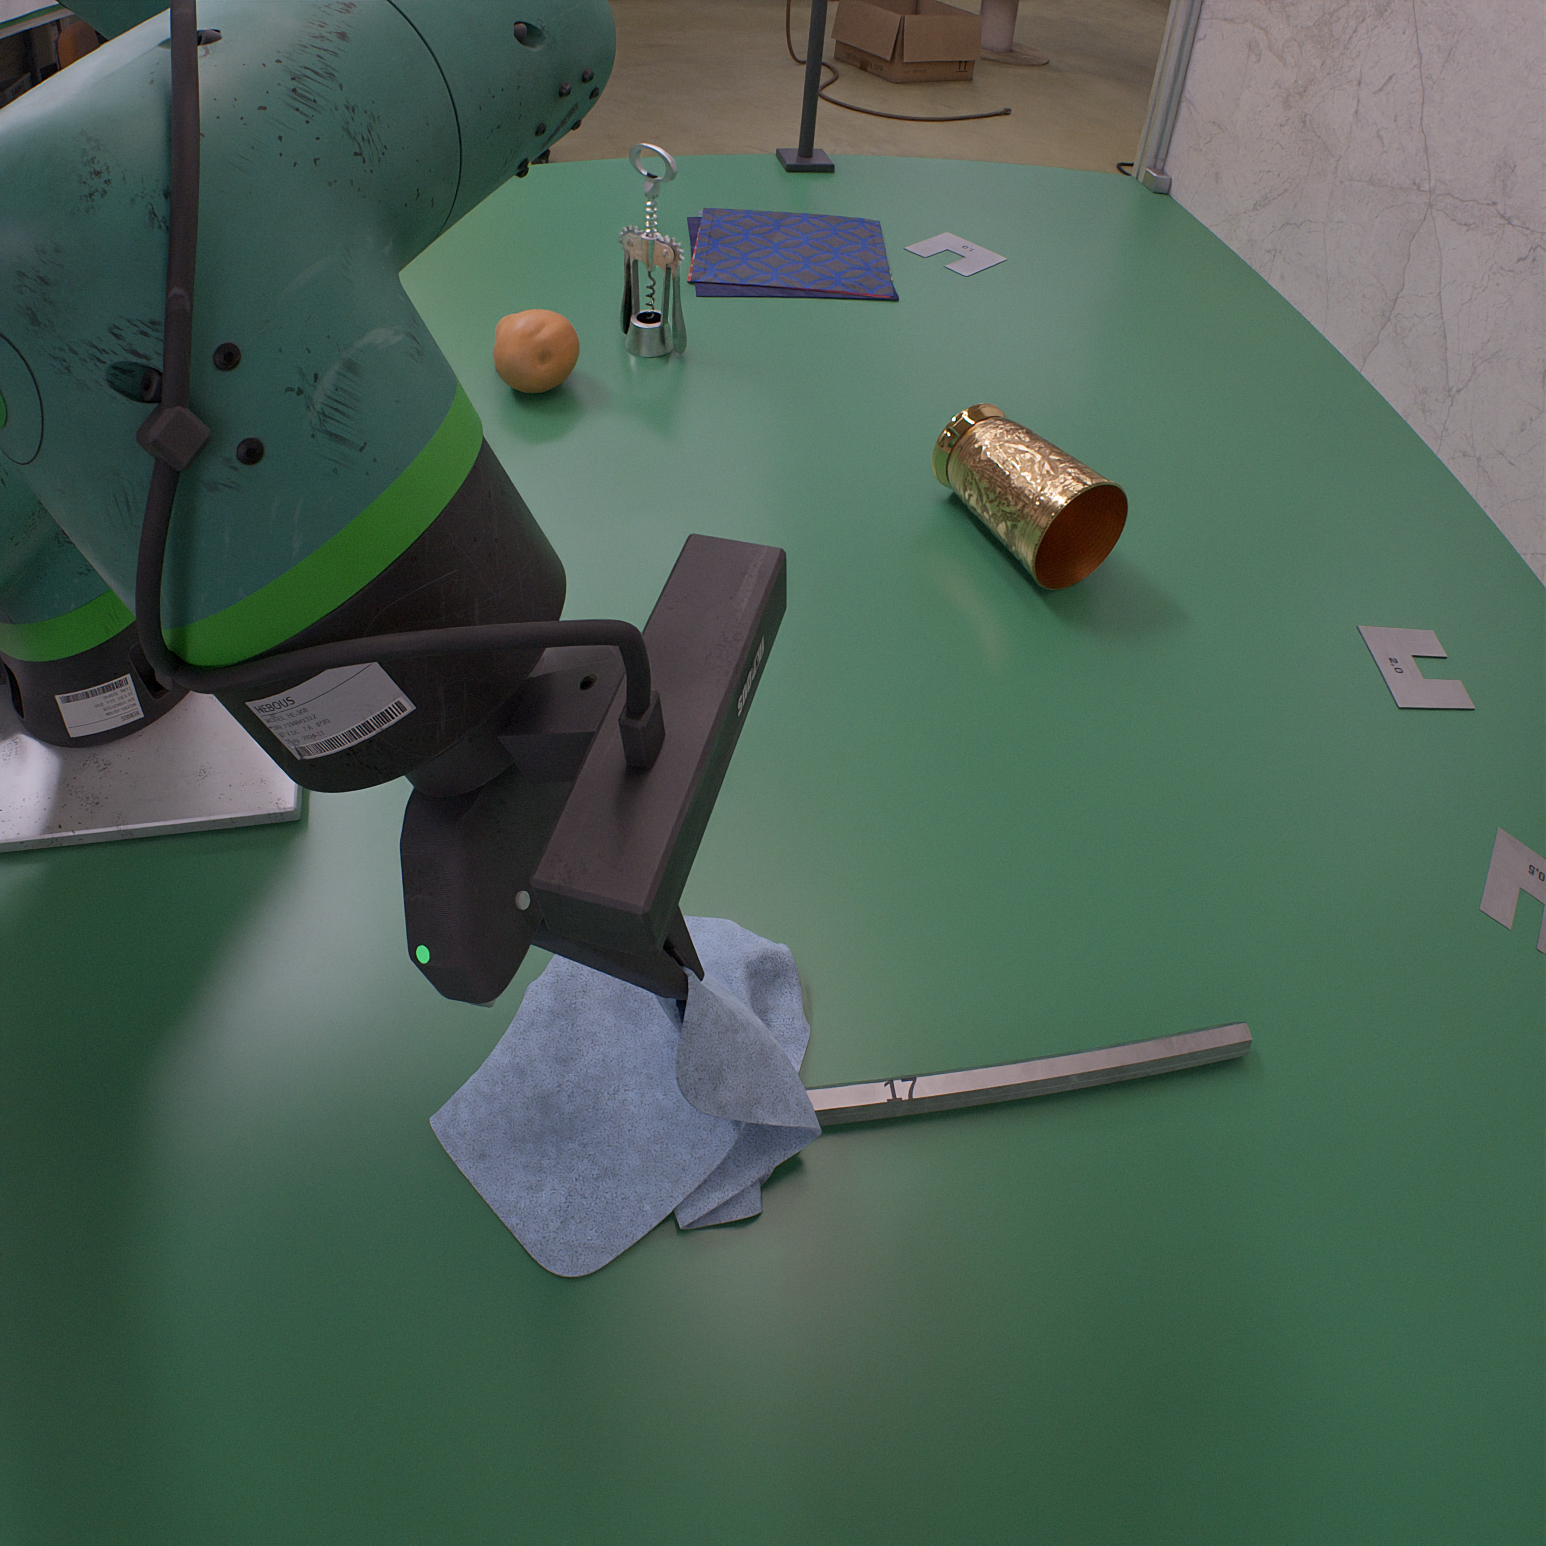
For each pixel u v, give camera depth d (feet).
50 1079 1.461
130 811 1.765
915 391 2.827
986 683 2.150
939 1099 1.543
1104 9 19.019
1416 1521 1.103
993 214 3.736
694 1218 1.416
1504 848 1.956
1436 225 2.695
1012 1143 1.549
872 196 3.743
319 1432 1.185
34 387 0.575
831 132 10.775
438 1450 1.194
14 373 0.565
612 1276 1.387
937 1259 1.428
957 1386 1.304
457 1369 1.275
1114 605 2.331
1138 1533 1.147
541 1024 1.528
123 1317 1.238
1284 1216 1.465
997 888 1.844
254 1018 1.586
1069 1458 1.230
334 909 1.728
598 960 1.203
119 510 0.653
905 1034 1.661
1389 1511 1.122
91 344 0.567
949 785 1.981
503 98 0.801
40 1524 0.988
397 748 0.848
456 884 0.981
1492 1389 1.232
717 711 0.913
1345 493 2.739
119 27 0.778
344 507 0.719
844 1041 1.648
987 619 2.269
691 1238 1.433
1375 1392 1.259
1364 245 3.066
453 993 1.024
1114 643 2.252
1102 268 3.511
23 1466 1.042
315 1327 1.285
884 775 1.986
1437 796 2.040
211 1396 1.189
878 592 2.297
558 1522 1.146
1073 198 3.965
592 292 3.095
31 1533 0.974
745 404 2.726
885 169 3.959
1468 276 2.624
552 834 0.842
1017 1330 1.359
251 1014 1.590
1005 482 2.251
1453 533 2.690
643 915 0.806
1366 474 2.823
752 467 2.551
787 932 1.767
